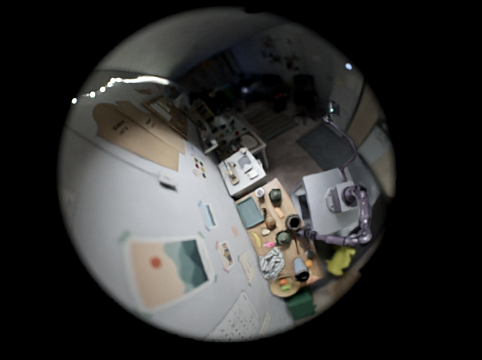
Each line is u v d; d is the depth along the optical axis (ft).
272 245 1.855
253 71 8.303
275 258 1.574
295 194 3.984
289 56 2.866
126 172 0.636
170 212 0.918
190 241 0.884
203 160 2.726
